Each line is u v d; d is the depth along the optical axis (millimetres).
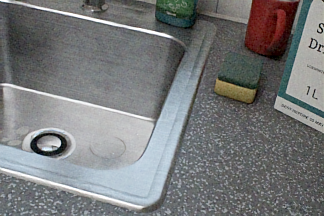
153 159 492
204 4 879
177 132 537
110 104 854
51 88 868
